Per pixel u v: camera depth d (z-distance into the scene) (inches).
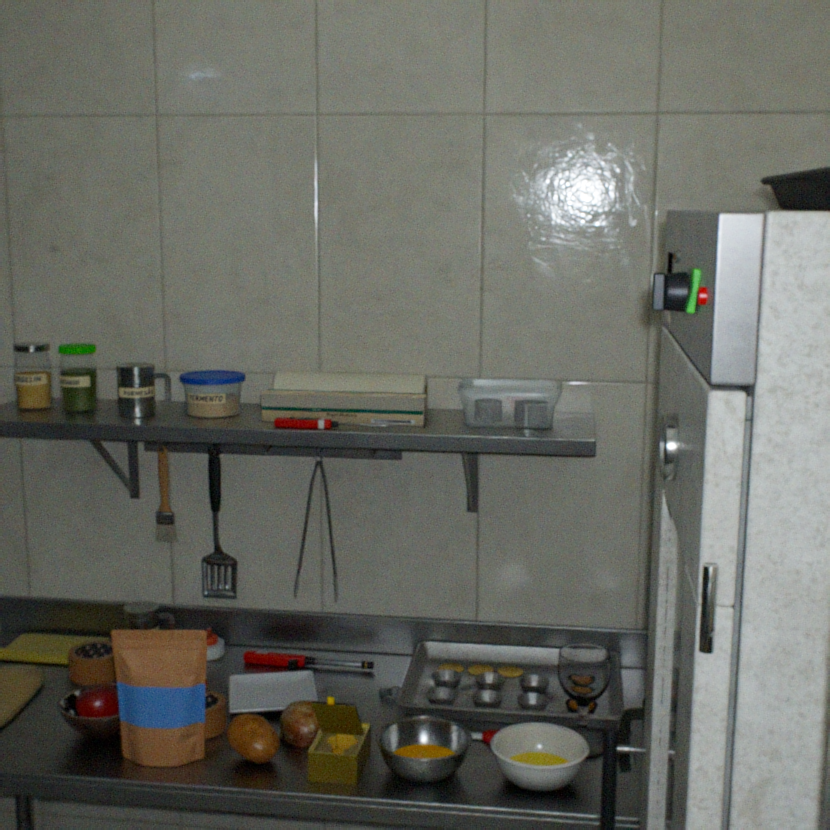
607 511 90.98
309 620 94.90
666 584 49.92
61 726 81.02
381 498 93.31
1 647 95.39
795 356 33.11
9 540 98.45
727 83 84.11
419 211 88.78
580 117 85.93
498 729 80.95
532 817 70.22
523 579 92.91
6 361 95.58
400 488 92.94
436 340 90.39
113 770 74.77
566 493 91.17
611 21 84.43
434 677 88.42
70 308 94.00
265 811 72.51
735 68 83.85
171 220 91.55
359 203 89.29
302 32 87.56
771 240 32.63
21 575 98.89
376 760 76.32
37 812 102.85
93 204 92.18
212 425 83.72
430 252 89.23
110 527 96.97
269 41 88.02
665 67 84.49
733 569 34.48
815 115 83.69
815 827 35.55
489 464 91.59
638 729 81.08
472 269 89.02
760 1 82.82
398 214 89.04
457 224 88.56
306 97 88.39
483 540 92.78
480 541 92.83
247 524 95.27
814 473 33.63
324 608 95.67
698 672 35.18
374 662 92.70
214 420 85.67
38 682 87.19
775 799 35.56
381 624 94.11
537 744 76.36
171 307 92.83
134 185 91.45
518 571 92.84
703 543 34.46
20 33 90.51
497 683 88.24
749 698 35.10
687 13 83.63
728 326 33.25
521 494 91.68
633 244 87.05
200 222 91.26
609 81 85.19
